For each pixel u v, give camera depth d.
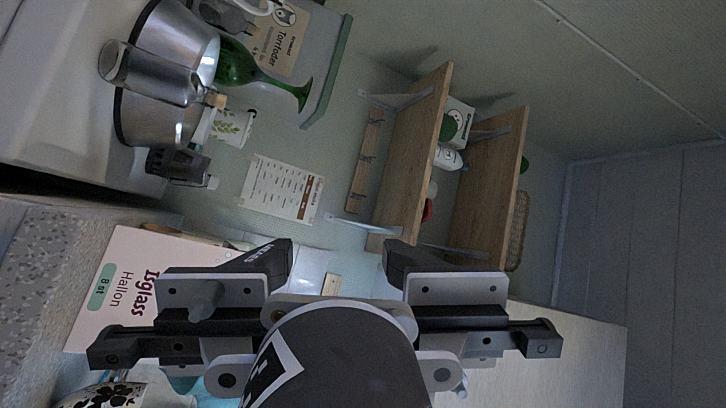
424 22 0.815
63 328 0.243
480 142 1.089
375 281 0.967
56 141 0.249
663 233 1.055
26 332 0.198
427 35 0.858
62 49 0.224
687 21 0.648
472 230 1.000
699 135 1.000
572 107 1.010
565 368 0.787
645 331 1.024
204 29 0.368
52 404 0.282
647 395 0.980
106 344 0.114
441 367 0.109
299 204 0.897
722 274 0.917
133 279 0.281
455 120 0.877
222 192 0.820
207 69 0.471
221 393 0.106
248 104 0.861
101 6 0.250
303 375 0.075
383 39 0.918
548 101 1.011
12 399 0.201
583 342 0.821
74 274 0.227
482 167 1.044
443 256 1.089
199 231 0.784
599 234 1.223
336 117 0.963
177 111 0.351
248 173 0.846
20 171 0.667
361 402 0.068
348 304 0.102
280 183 0.879
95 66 0.269
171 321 0.119
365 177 0.972
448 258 1.061
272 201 0.867
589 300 1.187
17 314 0.197
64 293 0.222
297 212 0.893
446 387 0.111
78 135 0.278
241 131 0.688
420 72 1.031
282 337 0.093
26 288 0.199
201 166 0.539
